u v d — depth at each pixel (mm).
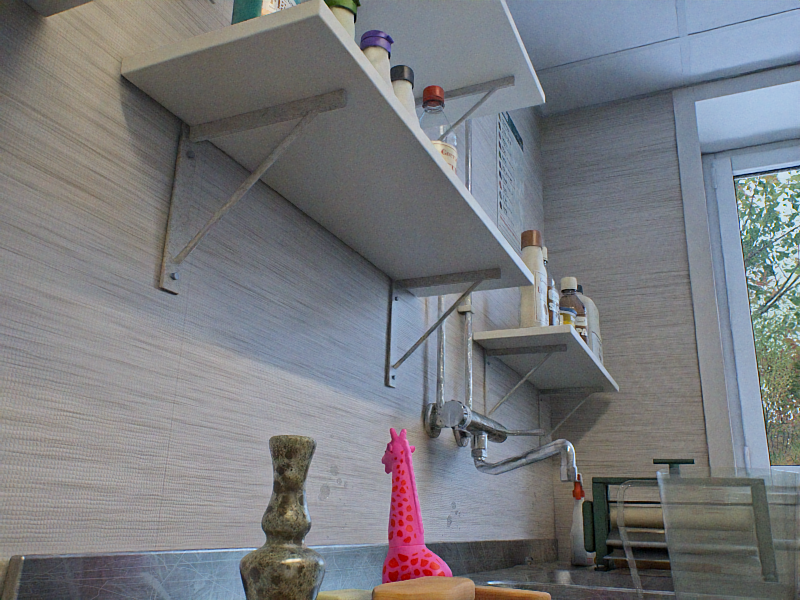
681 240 2208
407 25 1098
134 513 627
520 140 2199
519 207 2099
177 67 645
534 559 1802
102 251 623
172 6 743
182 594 650
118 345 629
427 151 776
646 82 2323
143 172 679
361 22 1095
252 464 790
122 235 646
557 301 1702
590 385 2014
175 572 644
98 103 636
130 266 651
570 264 2336
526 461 1141
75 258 596
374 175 832
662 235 2237
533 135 2403
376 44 890
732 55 2183
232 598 713
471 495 1457
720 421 2003
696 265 2154
